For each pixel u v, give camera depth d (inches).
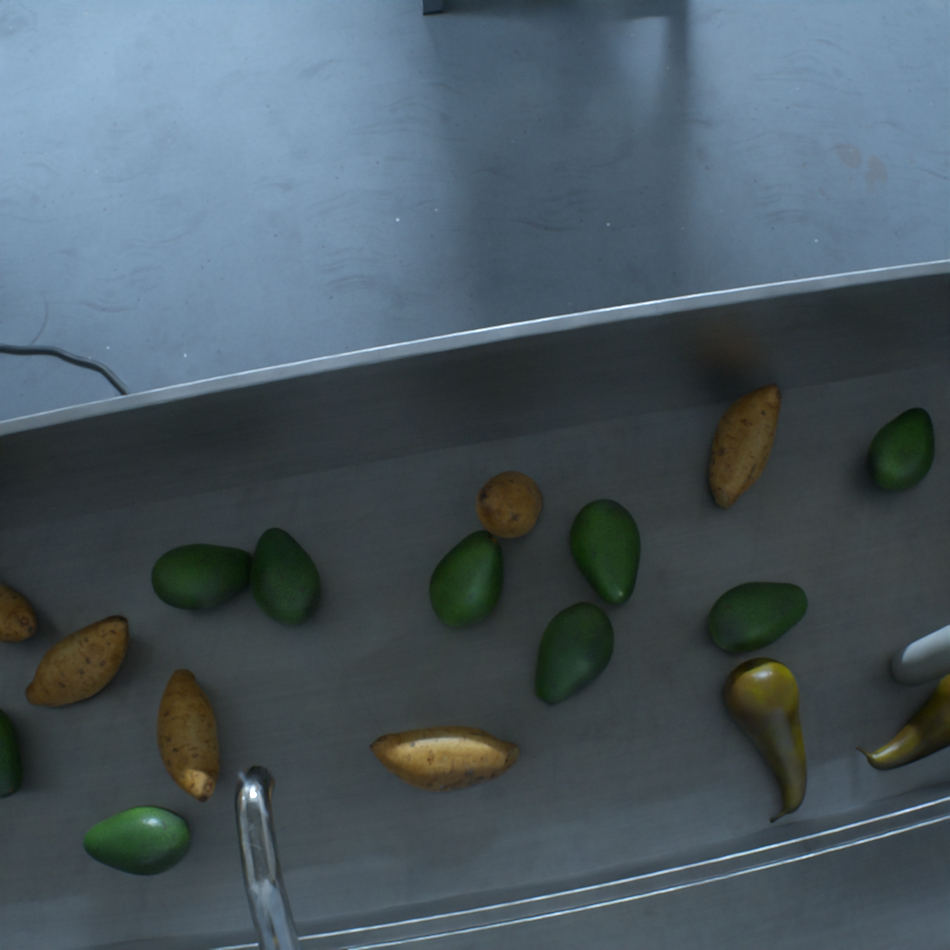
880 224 70.83
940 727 32.38
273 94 74.81
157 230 71.25
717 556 35.99
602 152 72.72
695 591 35.62
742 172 72.17
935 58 75.86
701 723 34.23
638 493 36.73
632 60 75.43
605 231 70.65
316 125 73.80
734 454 35.19
